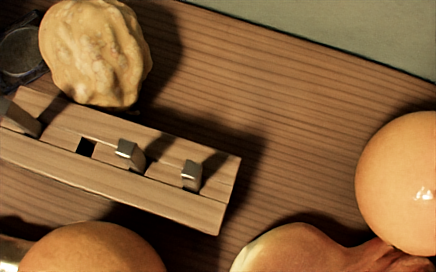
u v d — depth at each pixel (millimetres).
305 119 259
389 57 289
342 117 261
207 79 265
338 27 276
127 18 219
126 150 167
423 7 225
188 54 270
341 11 259
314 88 266
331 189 246
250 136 254
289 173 248
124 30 214
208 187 204
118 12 212
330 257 199
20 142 207
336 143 255
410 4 228
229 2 291
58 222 234
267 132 256
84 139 214
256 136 254
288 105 262
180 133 253
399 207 181
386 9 241
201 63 268
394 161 186
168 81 263
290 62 271
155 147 209
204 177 205
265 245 208
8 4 277
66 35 202
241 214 240
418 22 240
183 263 230
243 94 263
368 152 207
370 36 273
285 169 249
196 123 255
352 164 251
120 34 213
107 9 210
